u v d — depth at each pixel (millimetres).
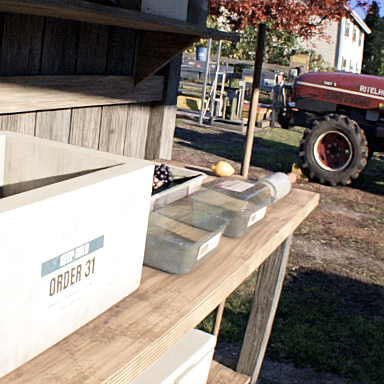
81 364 593
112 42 1554
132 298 779
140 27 1393
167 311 747
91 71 1496
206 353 1392
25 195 559
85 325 686
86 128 1533
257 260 1014
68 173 822
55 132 1416
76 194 603
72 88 1372
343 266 3219
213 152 6676
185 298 793
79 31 1416
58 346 626
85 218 631
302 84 5955
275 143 7860
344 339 2269
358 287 2864
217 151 6726
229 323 2403
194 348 1356
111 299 735
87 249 648
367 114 5614
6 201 531
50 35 1314
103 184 652
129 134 1748
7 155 881
